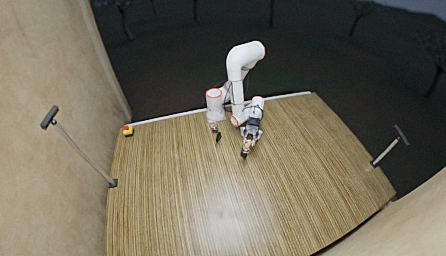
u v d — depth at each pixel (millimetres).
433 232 152
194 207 829
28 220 439
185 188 907
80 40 1257
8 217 324
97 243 939
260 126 1229
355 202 766
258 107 979
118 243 662
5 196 348
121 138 1178
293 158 1023
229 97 1215
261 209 810
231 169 989
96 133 1461
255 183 919
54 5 768
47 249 476
